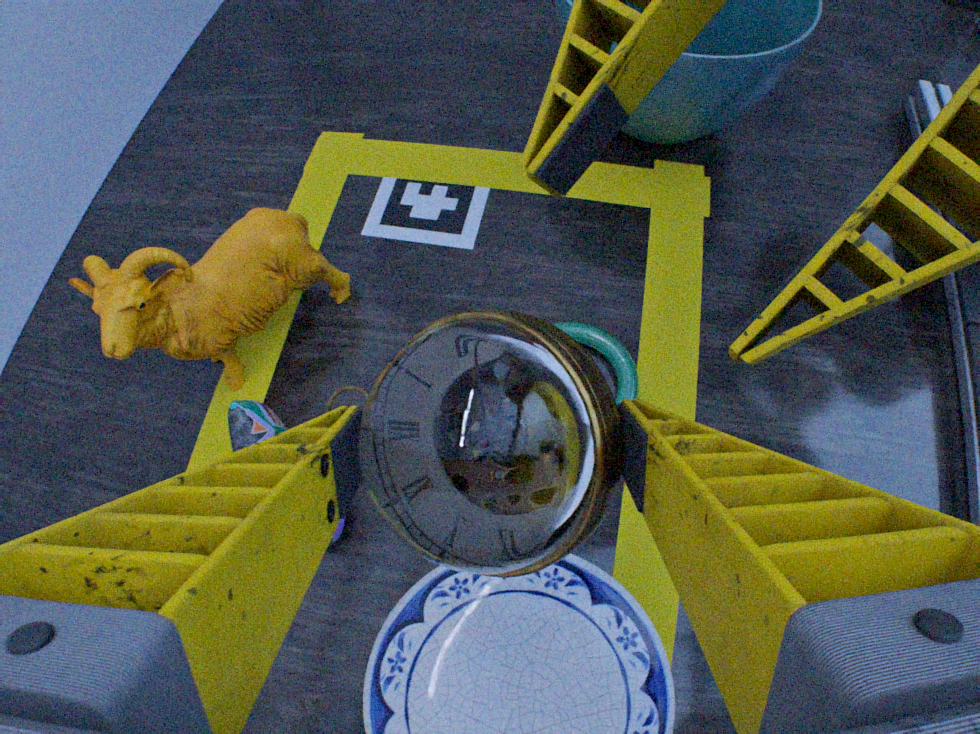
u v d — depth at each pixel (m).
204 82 0.505
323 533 0.096
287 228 0.320
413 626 0.256
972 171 0.070
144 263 0.268
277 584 0.075
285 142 0.457
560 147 0.107
